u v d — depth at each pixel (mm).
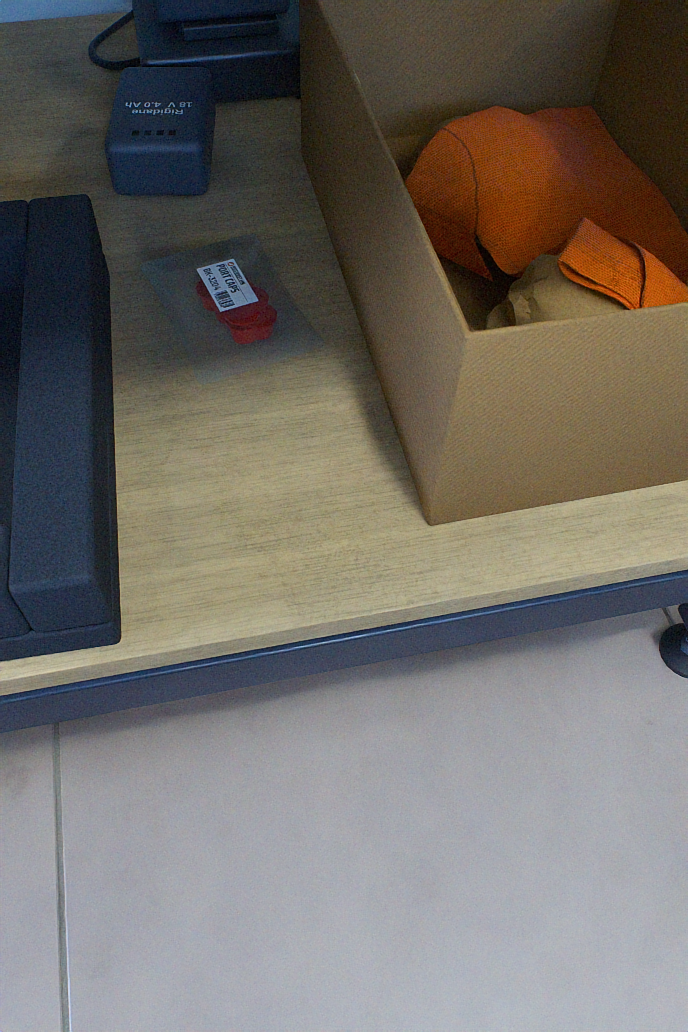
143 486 502
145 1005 522
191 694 484
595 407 431
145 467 510
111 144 606
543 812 596
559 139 628
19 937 542
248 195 667
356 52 637
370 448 523
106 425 490
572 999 530
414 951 544
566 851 581
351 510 496
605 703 644
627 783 609
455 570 475
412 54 648
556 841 585
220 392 547
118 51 790
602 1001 530
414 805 597
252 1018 520
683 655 658
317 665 488
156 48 697
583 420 438
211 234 638
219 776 605
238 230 641
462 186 591
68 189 666
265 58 708
